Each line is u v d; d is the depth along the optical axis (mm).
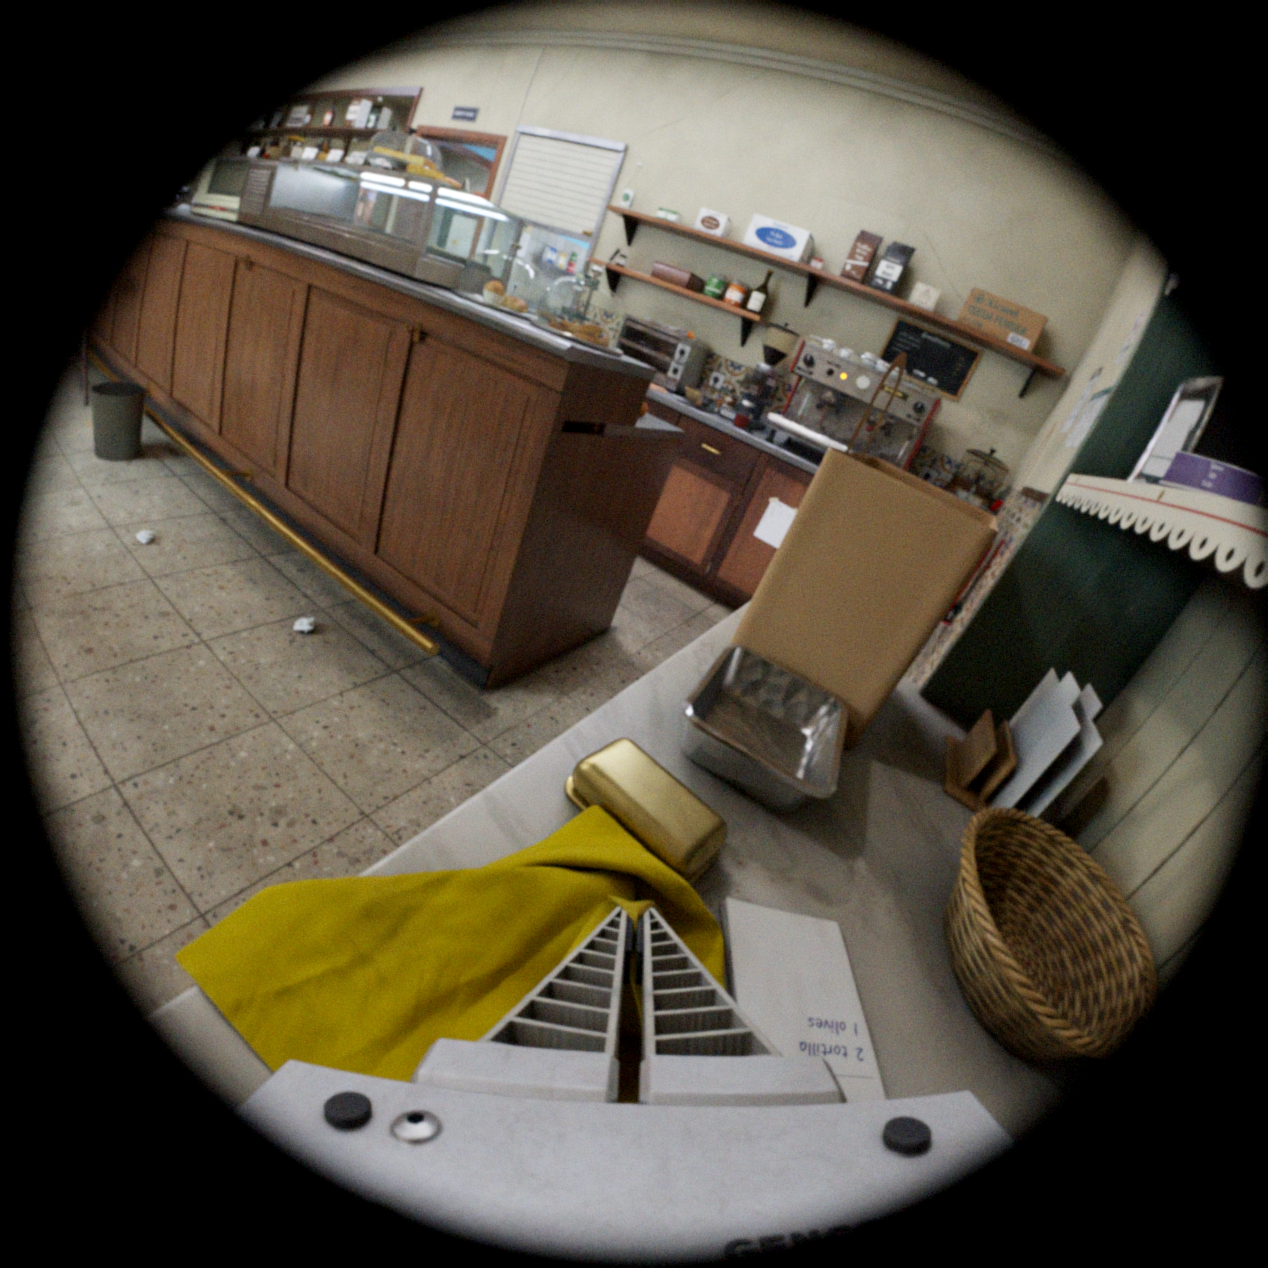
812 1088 74
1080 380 2145
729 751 406
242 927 222
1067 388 2405
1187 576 533
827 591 507
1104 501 407
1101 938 357
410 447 1653
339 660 1670
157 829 1023
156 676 1338
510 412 1441
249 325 1928
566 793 358
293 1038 191
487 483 1542
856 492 474
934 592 458
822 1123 62
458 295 1511
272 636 1642
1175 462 382
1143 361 503
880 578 480
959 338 2722
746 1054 97
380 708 1570
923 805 497
